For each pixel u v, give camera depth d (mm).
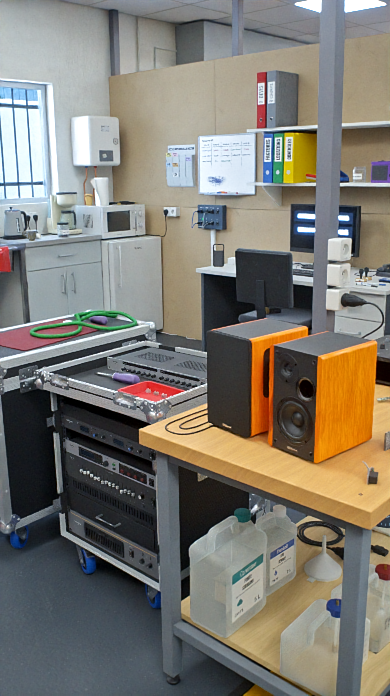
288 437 1502
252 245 5070
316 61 4407
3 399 2305
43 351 2395
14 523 2418
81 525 2336
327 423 1437
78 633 2062
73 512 2354
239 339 1551
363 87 4221
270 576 1863
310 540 2149
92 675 1886
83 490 2288
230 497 2240
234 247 5192
